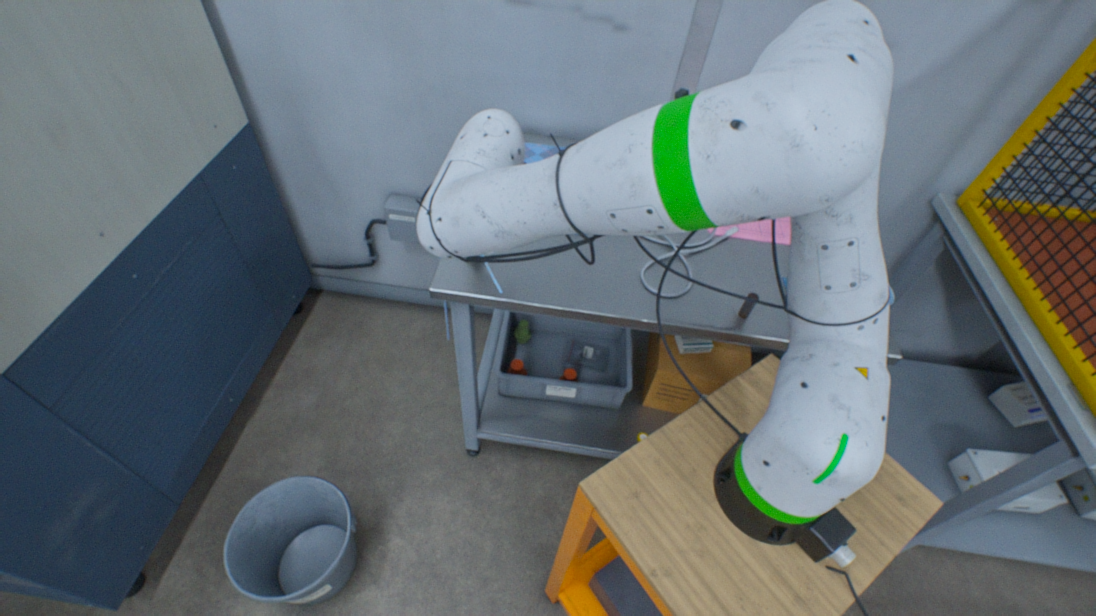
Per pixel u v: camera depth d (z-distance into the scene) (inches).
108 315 41.88
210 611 51.14
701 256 42.86
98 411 42.40
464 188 24.70
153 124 43.55
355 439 63.83
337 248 72.19
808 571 28.61
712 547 29.13
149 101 42.83
